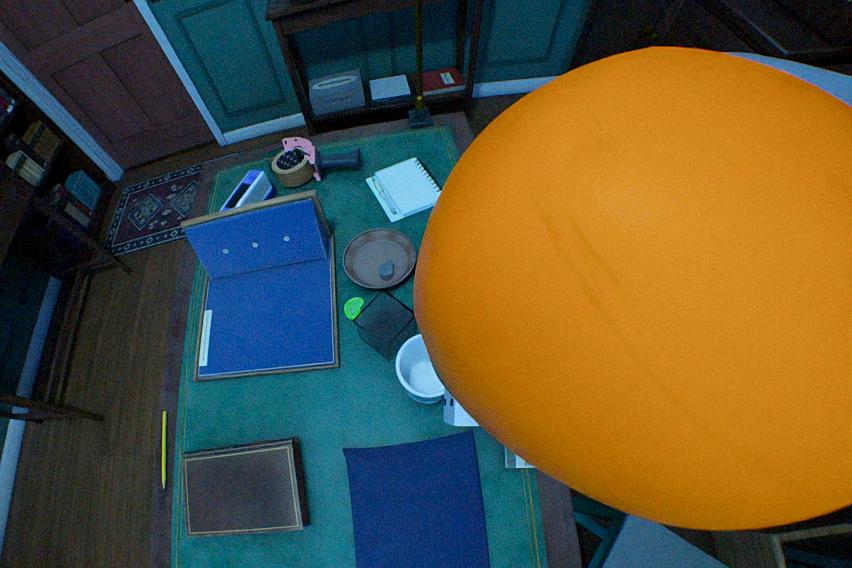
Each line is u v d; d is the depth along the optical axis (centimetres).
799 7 66.0
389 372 61.6
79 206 195.8
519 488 50.8
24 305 176.7
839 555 59.3
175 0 132.3
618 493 5.9
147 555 130.8
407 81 169.4
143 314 176.2
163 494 61.4
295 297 69.5
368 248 70.9
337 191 78.7
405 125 83.5
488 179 5.4
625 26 114.1
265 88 181.1
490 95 187.2
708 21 81.3
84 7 133.9
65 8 131.9
